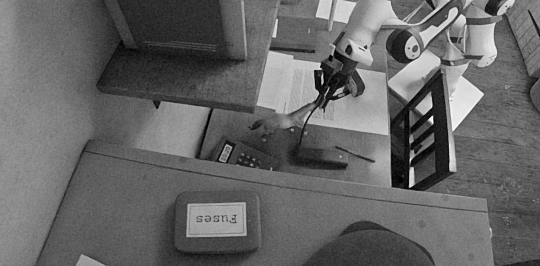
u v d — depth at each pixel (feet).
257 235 1.240
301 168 3.495
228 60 1.636
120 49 1.683
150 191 1.411
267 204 1.391
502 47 8.018
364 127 3.763
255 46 1.687
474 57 3.676
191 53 1.613
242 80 1.569
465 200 1.391
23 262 1.162
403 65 7.532
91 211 1.353
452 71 4.166
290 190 1.424
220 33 1.460
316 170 3.484
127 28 1.549
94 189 1.407
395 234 1.208
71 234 1.294
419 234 1.316
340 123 3.788
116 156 1.497
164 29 1.486
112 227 1.320
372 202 1.395
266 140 3.667
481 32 3.424
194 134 3.444
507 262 5.147
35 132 1.176
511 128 6.645
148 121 2.272
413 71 4.939
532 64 7.398
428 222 1.342
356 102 3.945
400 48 2.488
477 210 1.365
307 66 4.232
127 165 1.474
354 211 1.374
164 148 2.650
